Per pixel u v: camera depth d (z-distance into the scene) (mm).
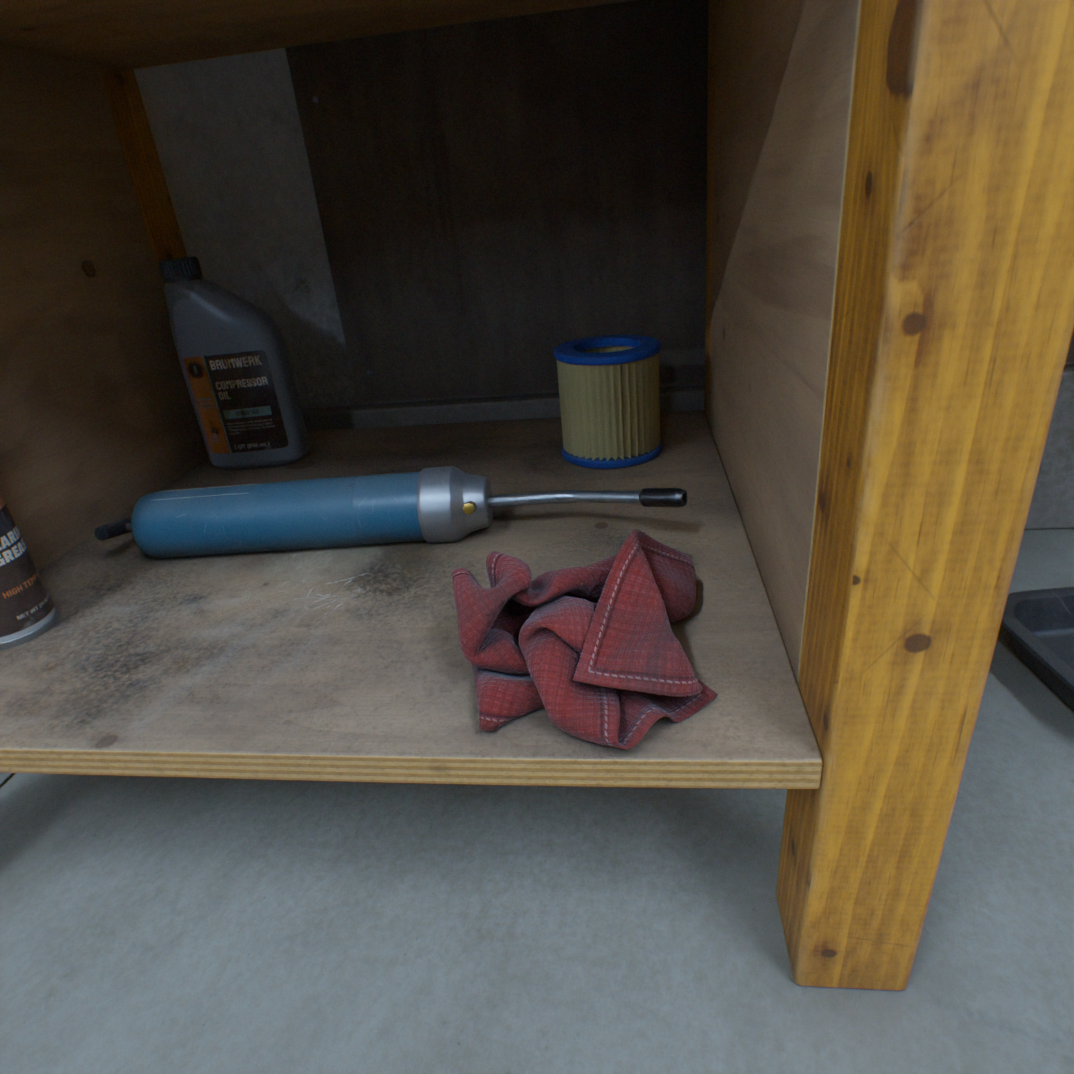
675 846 506
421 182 778
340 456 799
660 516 584
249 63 750
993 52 201
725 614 448
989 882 457
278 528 560
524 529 585
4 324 573
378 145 764
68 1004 441
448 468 564
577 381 668
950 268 228
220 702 413
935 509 266
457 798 566
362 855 524
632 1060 384
